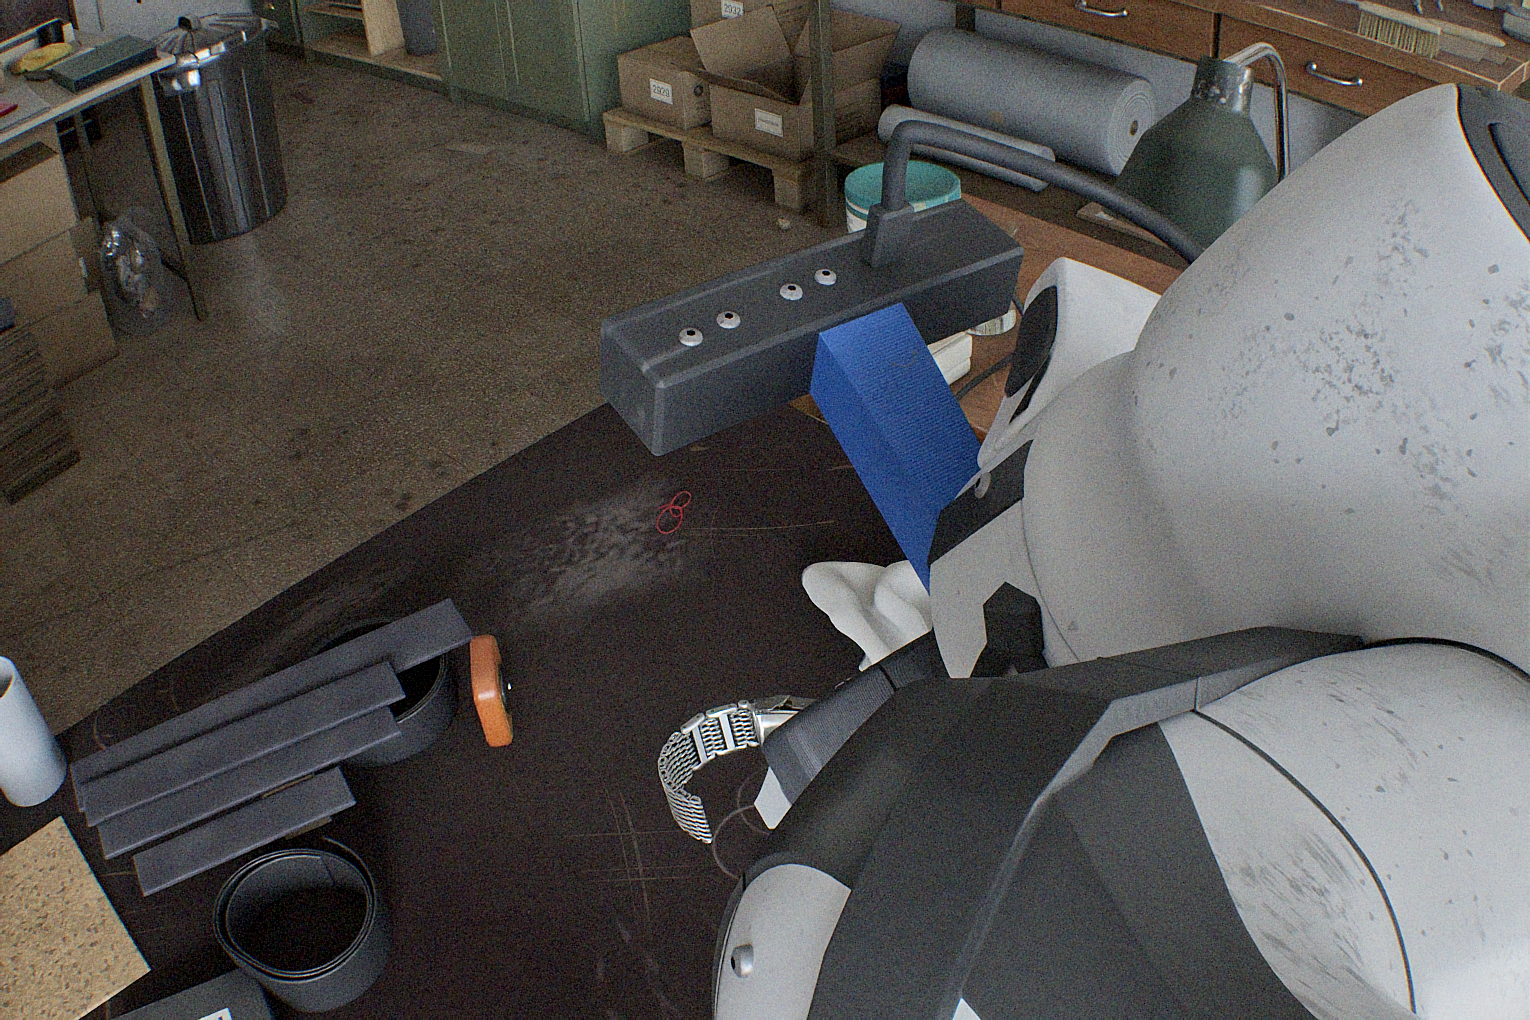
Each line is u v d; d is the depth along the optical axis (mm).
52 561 2293
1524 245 136
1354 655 173
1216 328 190
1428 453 157
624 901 751
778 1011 136
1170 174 710
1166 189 712
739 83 3096
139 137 4502
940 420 331
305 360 2845
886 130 2996
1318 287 168
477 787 827
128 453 2590
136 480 2502
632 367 313
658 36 3768
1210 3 2068
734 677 900
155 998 685
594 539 1029
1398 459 161
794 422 1146
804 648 919
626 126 3623
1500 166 143
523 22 3706
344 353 2855
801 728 330
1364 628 186
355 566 1018
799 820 151
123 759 784
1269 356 177
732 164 3539
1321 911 114
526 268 3126
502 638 942
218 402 2729
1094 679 143
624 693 892
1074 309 298
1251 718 145
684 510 1053
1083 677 144
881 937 123
